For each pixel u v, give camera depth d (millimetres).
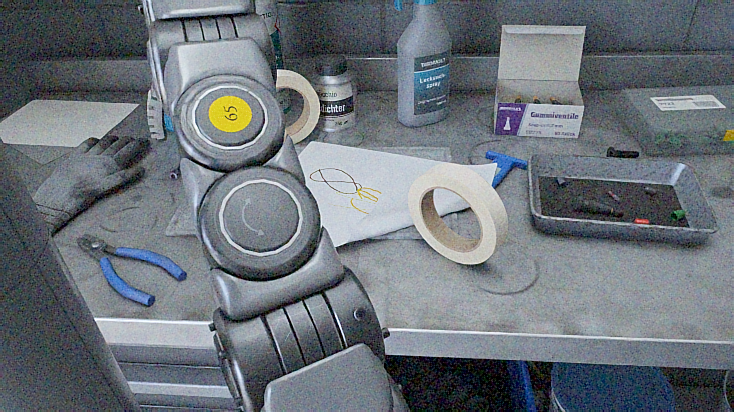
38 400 173
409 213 655
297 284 254
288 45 971
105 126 905
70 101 986
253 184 262
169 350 670
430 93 828
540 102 869
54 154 842
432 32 779
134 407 222
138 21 968
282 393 239
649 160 704
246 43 301
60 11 970
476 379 1277
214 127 270
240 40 301
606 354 536
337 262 265
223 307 249
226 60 294
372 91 965
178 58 289
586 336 527
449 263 614
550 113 793
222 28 304
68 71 996
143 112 941
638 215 660
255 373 238
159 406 751
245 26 308
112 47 1003
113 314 577
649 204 677
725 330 525
